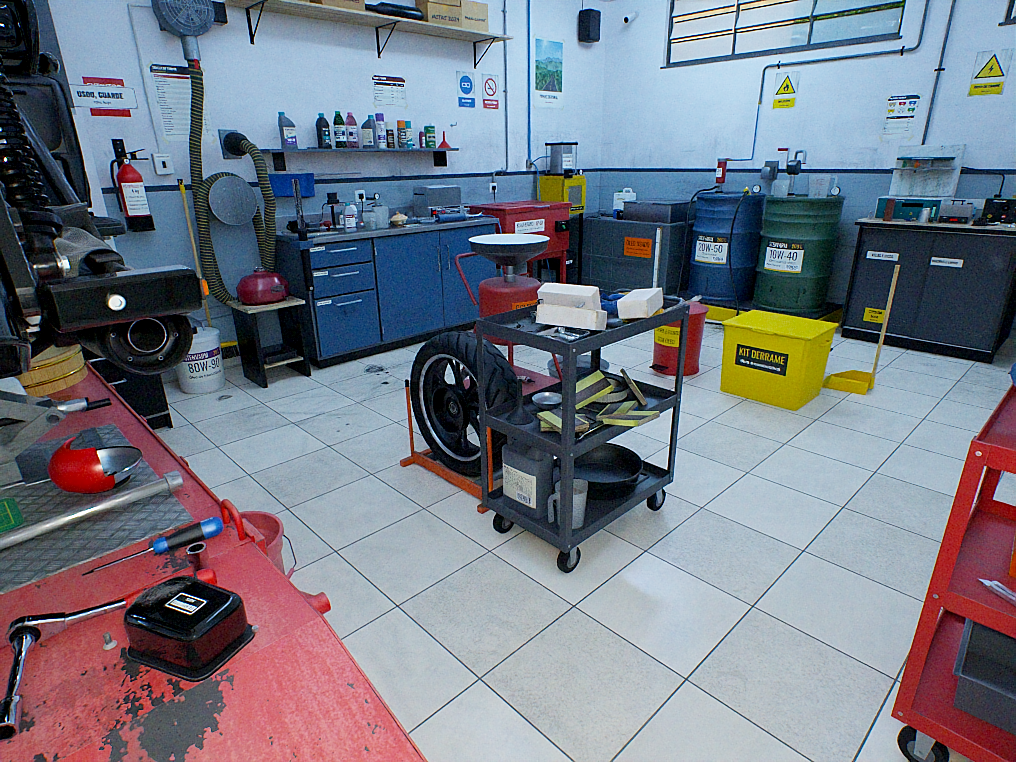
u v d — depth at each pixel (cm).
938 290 411.6
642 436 309.1
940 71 422.4
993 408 335.6
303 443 307.4
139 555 96.1
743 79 520.2
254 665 76.2
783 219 465.5
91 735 66.8
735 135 537.4
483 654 175.3
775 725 152.1
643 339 470.8
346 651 79.6
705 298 529.9
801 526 232.7
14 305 48.7
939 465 276.0
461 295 479.9
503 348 454.3
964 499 117.1
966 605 122.0
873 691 161.3
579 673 168.3
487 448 244.0
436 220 453.7
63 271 73.4
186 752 66.6
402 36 453.5
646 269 559.8
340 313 408.7
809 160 499.1
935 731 133.2
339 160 443.3
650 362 418.6
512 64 532.5
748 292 527.8
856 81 461.0
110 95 339.6
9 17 147.9
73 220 91.2
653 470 245.7
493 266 496.2
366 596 199.3
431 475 274.4
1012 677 148.1
